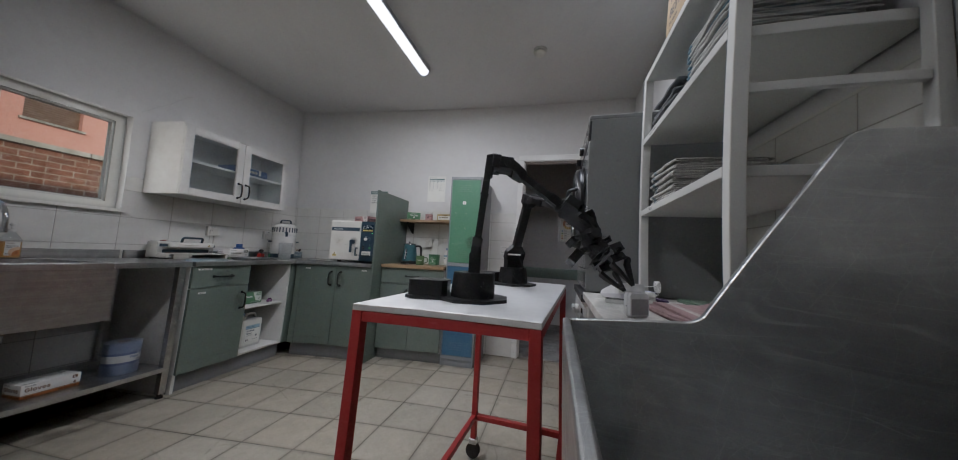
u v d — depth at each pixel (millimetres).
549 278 4689
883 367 570
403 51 2735
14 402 1775
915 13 698
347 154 3951
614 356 650
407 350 3117
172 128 2655
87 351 2418
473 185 3099
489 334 711
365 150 3905
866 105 841
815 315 594
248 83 3449
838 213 601
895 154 593
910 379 562
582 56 2680
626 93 3228
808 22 735
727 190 711
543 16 2277
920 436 553
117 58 2520
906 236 580
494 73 2959
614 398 644
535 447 663
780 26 745
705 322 624
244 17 2521
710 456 606
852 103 880
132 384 2425
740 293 618
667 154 1462
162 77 2774
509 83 3110
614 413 642
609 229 1481
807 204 611
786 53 811
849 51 803
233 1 2373
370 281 3048
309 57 2939
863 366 575
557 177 4802
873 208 592
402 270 3142
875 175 596
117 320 2507
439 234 3609
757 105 1059
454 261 3068
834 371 582
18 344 2123
